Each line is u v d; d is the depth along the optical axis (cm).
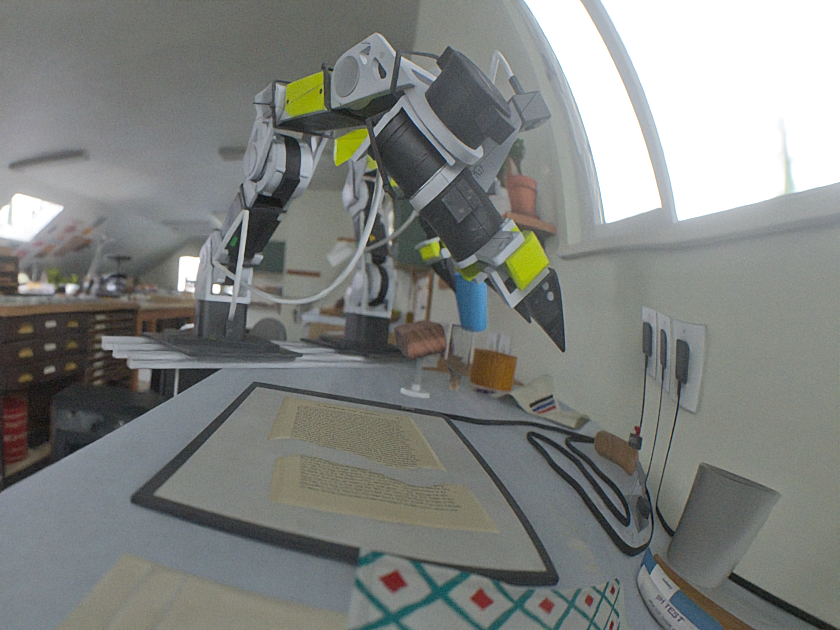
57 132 390.0
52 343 206.5
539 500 17.4
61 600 13.4
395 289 275.0
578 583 8.1
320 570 15.0
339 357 64.7
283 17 167.3
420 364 47.1
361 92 24.3
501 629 8.8
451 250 23.8
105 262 1076.1
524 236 15.8
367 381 55.1
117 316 257.7
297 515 18.6
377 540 16.0
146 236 1035.4
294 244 540.4
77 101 312.5
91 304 227.8
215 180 542.3
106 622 12.4
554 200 46.1
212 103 298.2
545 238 53.4
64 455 191.4
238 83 257.0
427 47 124.9
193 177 538.8
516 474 21.9
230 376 53.5
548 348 53.8
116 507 20.2
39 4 175.1
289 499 20.1
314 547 16.0
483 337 95.0
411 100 20.0
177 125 355.4
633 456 11.3
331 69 29.3
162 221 947.7
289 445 28.0
